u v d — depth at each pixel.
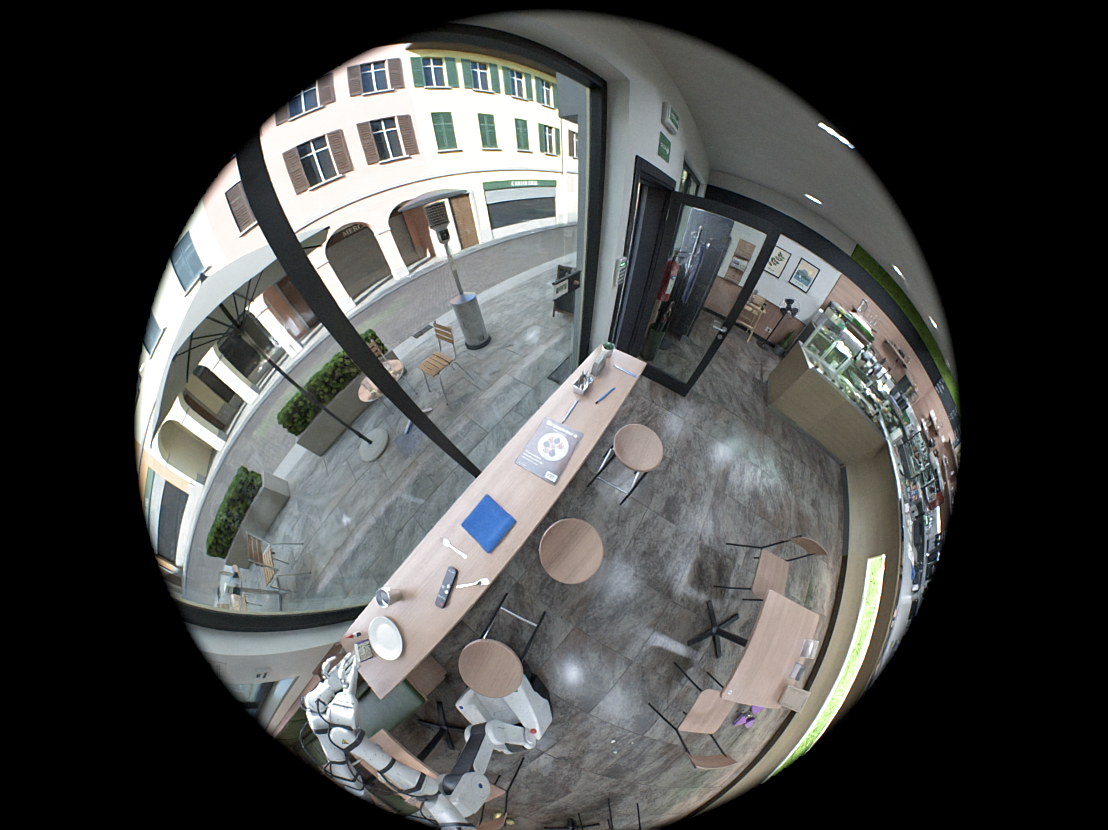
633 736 0.590
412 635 0.504
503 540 0.718
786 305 2.267
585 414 1.003
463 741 0.580
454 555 0.687
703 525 1.541
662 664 0.960
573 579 0.860
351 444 2.217
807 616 0.458
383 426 2.341
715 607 1.137
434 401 2.501
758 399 2.262
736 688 0.382
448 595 0.594
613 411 1.004
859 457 1.164
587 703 0.844
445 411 2.399
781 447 1.839
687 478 1.796
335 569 1.369
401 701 0.558
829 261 1.123
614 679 0.947
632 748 0.506
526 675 0.896
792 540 0.791
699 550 1.430
